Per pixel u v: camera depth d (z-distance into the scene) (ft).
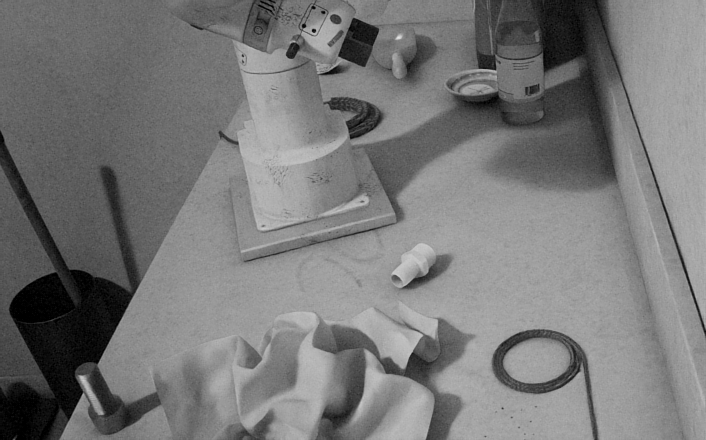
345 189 2.989
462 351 2.442
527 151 3.456
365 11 2.611
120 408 2.154
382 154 3.447
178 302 2.633
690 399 2.020
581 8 4.329
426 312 2.591
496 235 2.943
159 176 5.192
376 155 3.441
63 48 4.600
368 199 3.029
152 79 4.795
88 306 5.133
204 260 2.827
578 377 2.351
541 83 3.584
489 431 2.183
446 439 2.159
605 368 2.381
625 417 2.223
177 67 4.771
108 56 4.670
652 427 2.192
